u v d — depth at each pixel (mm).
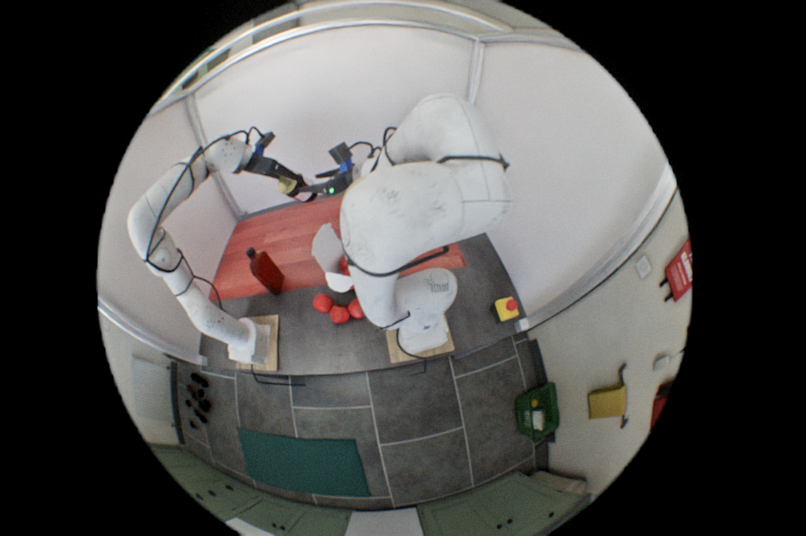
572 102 138
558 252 404
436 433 960
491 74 333
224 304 559
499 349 1277
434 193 118
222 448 599
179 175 114
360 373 1187
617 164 118
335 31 176
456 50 295
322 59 298
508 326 559
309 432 915
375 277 149
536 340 1203
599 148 149
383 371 1202
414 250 138
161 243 125
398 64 381
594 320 644
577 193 282
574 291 334
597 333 607
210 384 930
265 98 367
